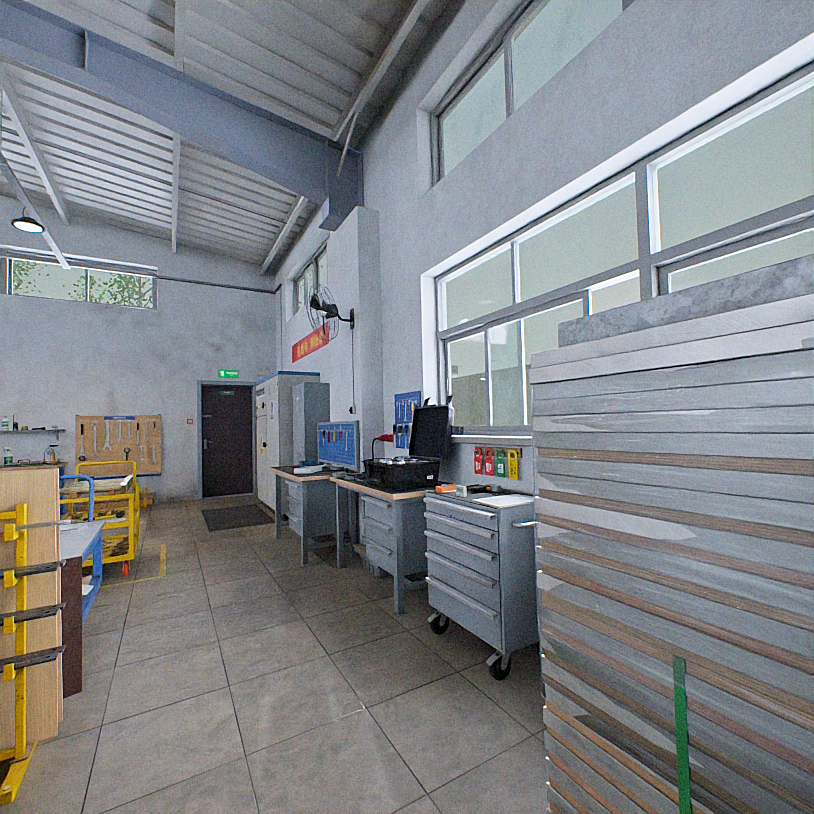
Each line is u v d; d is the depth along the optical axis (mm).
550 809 836
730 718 563
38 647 1612
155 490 7068
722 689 571
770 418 519
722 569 567
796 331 496
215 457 7727
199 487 7393
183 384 7344
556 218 2492
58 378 6485
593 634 741
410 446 3362
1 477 1547
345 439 4265
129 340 6970
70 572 1901
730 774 560
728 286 601
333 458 4579
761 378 532
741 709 549
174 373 7282
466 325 3191
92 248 6769
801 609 496
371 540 3067
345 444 4266
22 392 6266
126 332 6954
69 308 6588
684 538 607
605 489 719
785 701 513
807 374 493
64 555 2111
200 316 7525
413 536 2846
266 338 8092
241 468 7945
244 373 7863
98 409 6721
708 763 583
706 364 586
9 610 1569
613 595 711
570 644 789
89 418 6626
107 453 6724
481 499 2203
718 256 1779
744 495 547
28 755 1543
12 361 6223
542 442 844
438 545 2407
